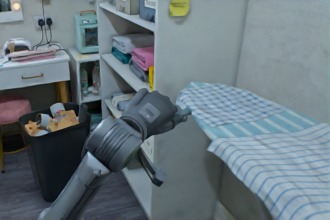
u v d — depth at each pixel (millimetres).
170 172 1441
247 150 791
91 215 1740
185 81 1261
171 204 1527
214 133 876
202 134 1395
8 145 2464
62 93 2140
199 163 1462
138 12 1446
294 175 696
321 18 914
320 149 775
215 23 1188
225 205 1548
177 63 1218
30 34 2329
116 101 1999
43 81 2021
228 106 1015
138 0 1423
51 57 2019
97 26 2134
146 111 612
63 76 2041
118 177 2020
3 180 2073
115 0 1691
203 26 1181
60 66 2008
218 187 1559
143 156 568
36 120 1788
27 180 2056
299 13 981
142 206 1678
